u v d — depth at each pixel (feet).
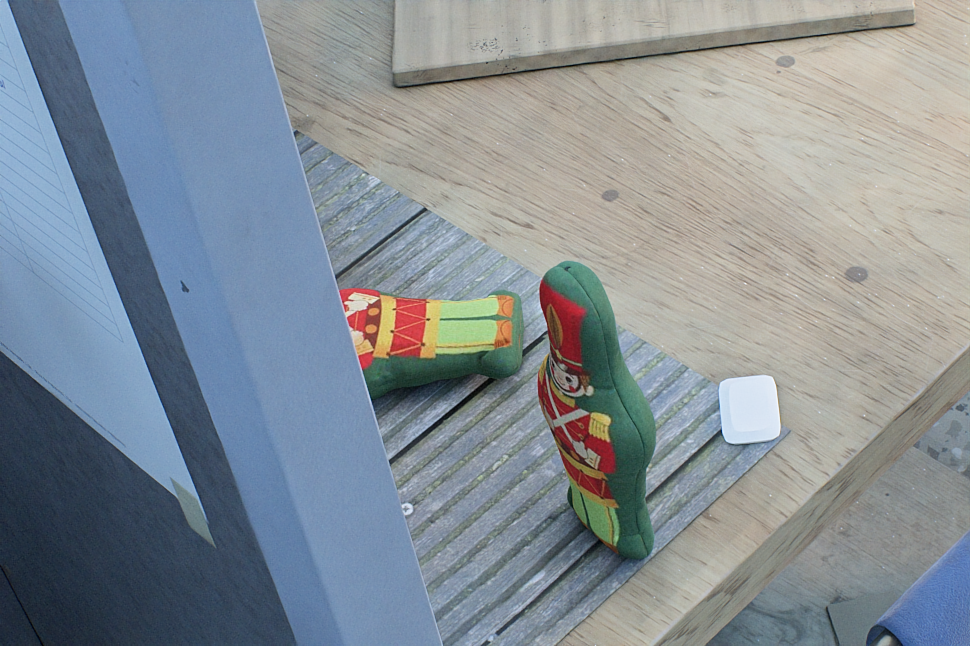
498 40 4.305
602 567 3.372
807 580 5.921
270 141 1.982
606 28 4.279
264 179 1.999
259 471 2.275
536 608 3.335
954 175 3.890
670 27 4.249
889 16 4.196
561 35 4.285
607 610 3.318
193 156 1.920
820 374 3.596
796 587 5.910
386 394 3.714
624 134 4.113
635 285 3.816
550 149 4.116
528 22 4.332
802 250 3.813
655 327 3.735
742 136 4.056
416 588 2.490
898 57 4.153
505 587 3.374
